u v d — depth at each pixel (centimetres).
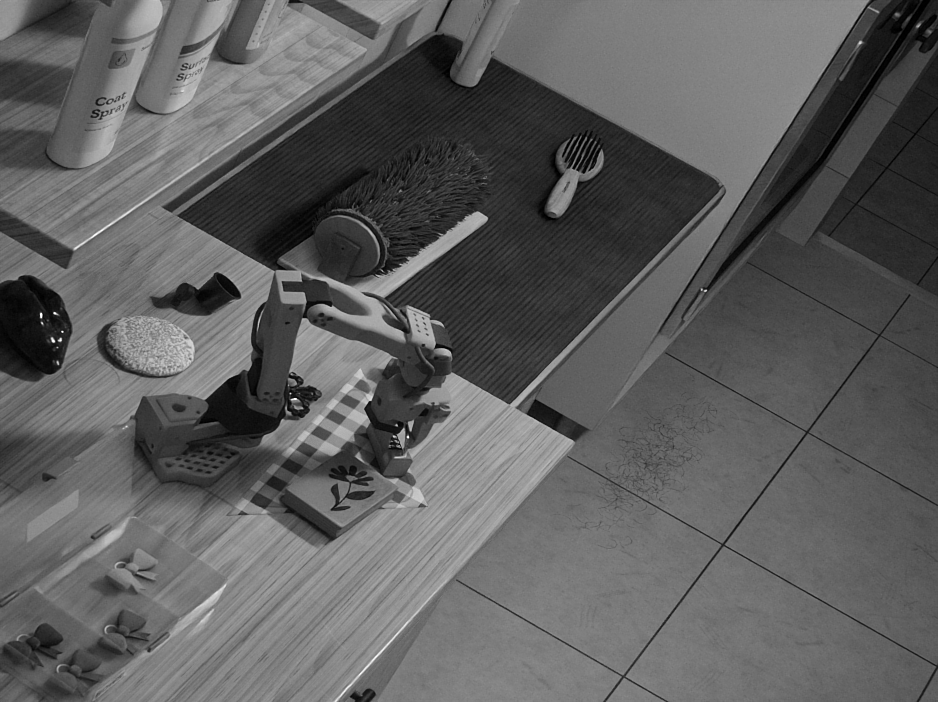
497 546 360.8
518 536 364.1
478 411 246.5
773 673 359.2
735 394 410.4
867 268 455.1
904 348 438.6
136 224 251.6
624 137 323.2
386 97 311.1
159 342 235.8
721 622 364.2
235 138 211.1
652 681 349.3
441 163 282.8
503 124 315.4
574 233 301.3
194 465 223.8
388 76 315.4
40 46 212.1
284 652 211.6
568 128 320.2
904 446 415.1
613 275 297.1
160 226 252.6
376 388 227.0
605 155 318.0
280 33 226.7
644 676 349.5
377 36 241.1
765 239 425.4
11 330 227.3
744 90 326.7
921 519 400.6
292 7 279.0
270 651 211.2
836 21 314.7
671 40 327.4
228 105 214.6
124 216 197.5
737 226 339.8
